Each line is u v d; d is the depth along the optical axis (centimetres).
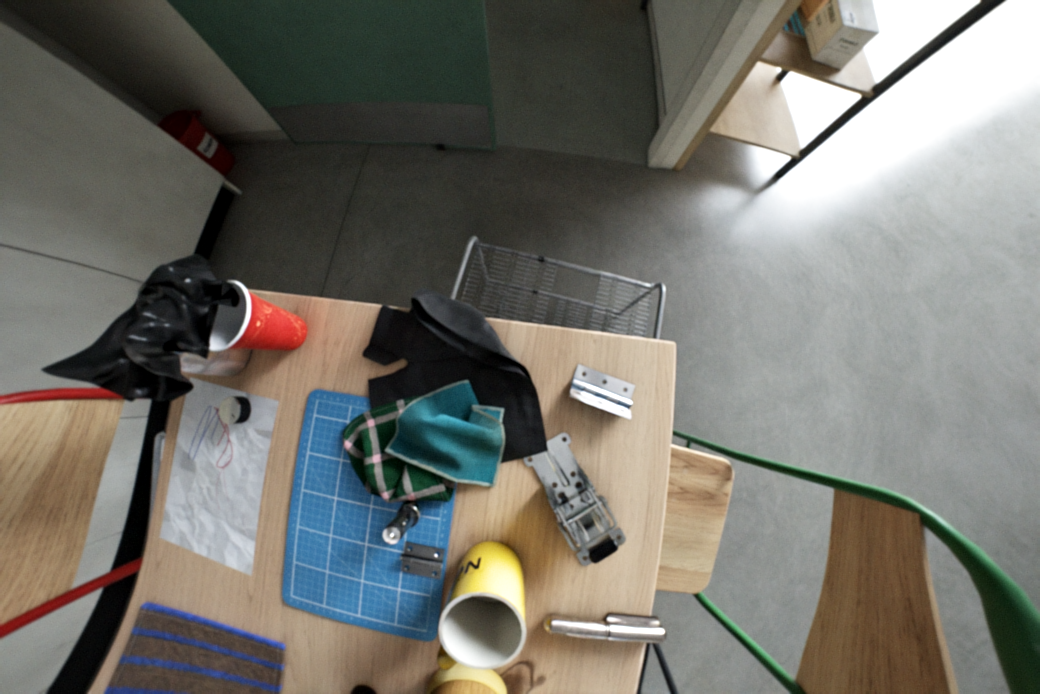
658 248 119.6
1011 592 22.3
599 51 143.6
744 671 86.7
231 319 29.6
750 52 70.4
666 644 89.9
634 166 127.6
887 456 102.6
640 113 134.2
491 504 32.8
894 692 26.3
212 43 76.2
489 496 33.0
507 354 33.9
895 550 28.9
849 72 79.5
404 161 127.1
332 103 104.7
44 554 33.2
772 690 84.9
